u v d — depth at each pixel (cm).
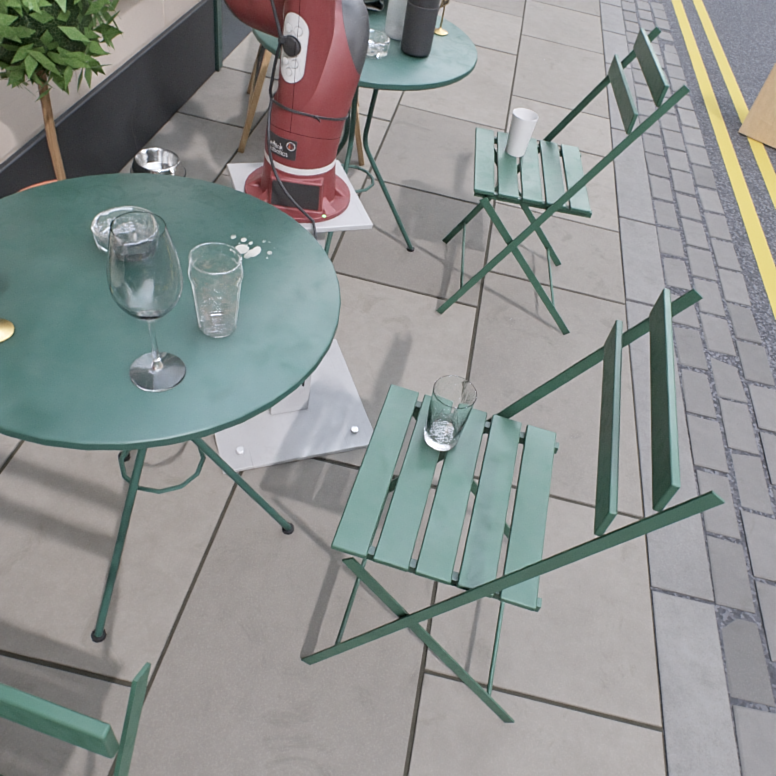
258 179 136.0
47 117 156.5
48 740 122.1
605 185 297.3
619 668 148.7
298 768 125.5
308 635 142.6
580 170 205.9
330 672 138.2
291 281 107.6
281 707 132.2
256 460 168.4
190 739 125.9
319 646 141.4
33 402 84.0
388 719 133.9
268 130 122.8
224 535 154.9
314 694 134.8
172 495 159.6
